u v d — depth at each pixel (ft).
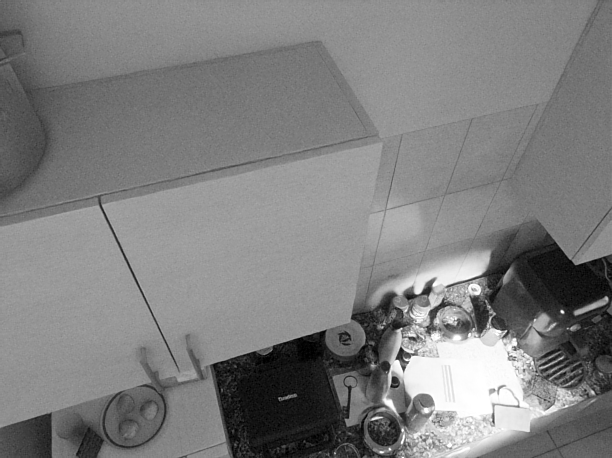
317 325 3.963
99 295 2.763
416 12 3.206
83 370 3.327
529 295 5.501
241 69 2.922
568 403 5.608
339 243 3.147
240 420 5.450
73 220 2.277
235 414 5.490
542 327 5.473
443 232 5.520
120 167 2.401
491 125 4.344
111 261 2.578
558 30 3.732
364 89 3.561
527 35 3.670
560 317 5.246
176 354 3.576
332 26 3.086
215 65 2.945
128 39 2.738
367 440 5.170
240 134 2.561
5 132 2.138
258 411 5.130
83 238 2.385
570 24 3.725
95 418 4.595
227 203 2.524
